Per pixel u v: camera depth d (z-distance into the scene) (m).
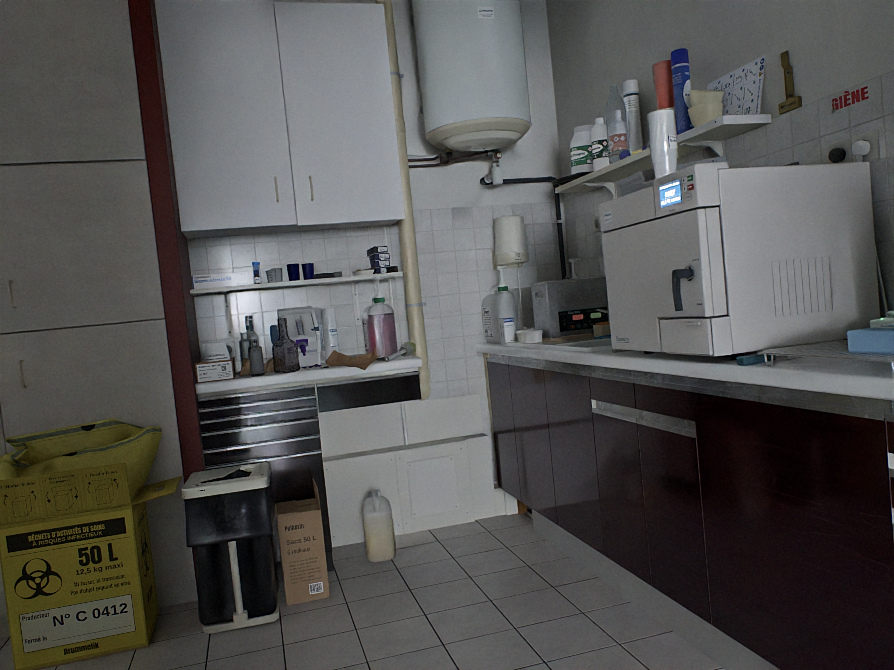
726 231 1.760
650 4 2.828
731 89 2.409
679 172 1.795
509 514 3.584
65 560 2.397
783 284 1.806
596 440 2.479
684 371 1.892
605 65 3.208
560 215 3.710
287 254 3.381
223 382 2.839
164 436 2.763
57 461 2.517
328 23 3.086
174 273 2.747
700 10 2.541
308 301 3.412
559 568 2.820
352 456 3.382
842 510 1.447
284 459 2.926
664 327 1.934
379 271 3.348
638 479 2.228
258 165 3.020
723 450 1.800
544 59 3.718
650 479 2.158
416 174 3.548
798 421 1.539
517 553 3.032
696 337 1.800
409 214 3.445
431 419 3.579
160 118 2.723
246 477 2.545
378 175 3.157
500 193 3.668
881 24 1.856
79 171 2.666
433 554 3.121
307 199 3.077
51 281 2.648
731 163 2.459
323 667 2.209
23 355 2.628
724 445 1.794
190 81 2.941
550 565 2.860
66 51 2.646
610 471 2.403
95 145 2.678
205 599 2.509
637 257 2.028
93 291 2.687
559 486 2.836
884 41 1.853
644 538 2.231
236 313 3.325
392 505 3.423
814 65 2.080
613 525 2.424
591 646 2.174
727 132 2.343
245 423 2.882
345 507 3.363
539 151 3.720
